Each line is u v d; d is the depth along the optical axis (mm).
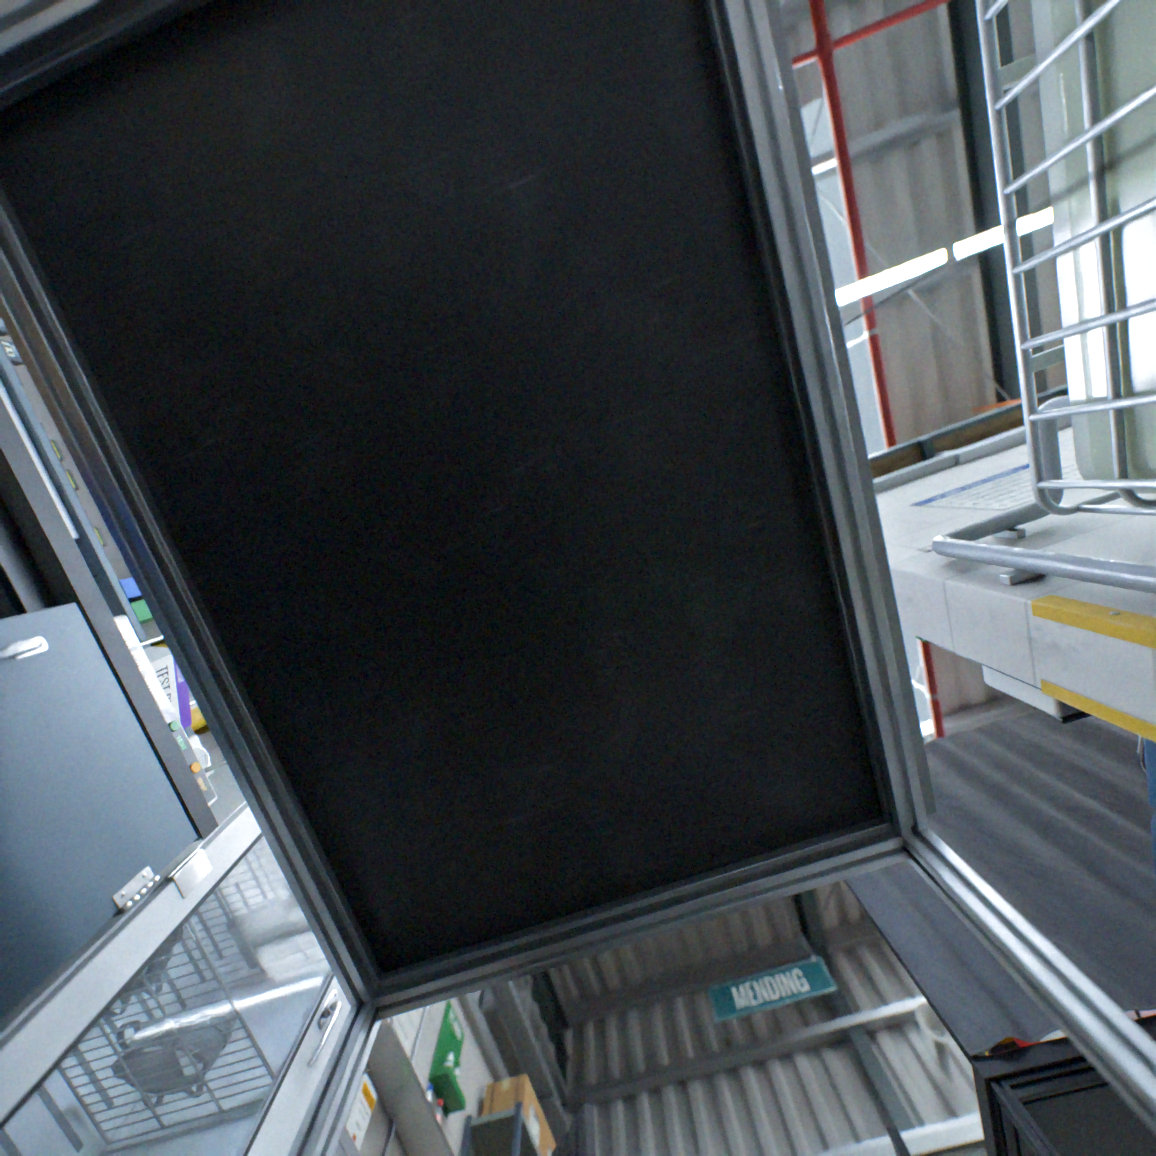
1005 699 3951
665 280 643
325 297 653
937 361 3508
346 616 743
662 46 591
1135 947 1047
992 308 3228
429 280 647
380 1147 1843
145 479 705
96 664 766
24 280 621
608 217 629
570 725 774
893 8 3089
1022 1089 929
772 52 550
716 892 779
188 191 630
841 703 760
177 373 675
